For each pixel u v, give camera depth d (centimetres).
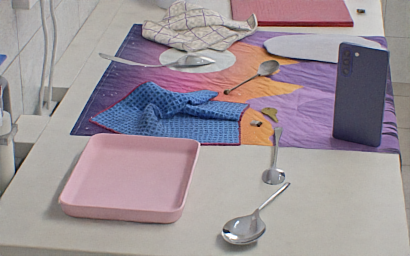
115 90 171.7
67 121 160.3
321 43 189.5
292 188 140.8
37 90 172.5
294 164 147.5
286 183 141.3
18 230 129.9
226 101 167.1
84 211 131.6
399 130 363.1
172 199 137.1
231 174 144.5
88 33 197.6
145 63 183.2
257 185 141.5
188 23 194.6
